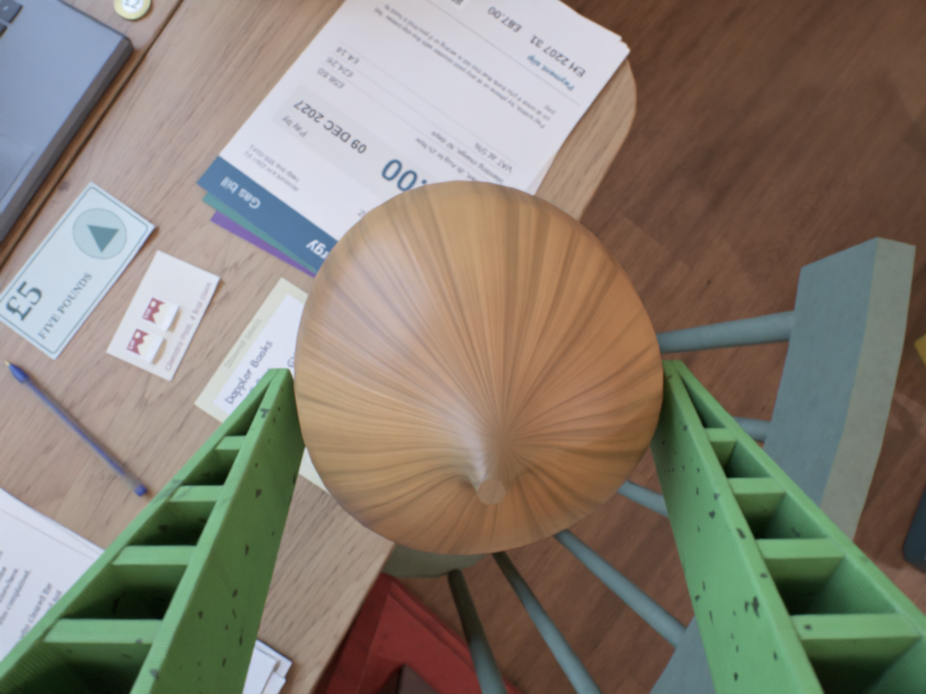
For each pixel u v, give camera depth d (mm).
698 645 335
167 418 436
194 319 444
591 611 1146
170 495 85
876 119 1277
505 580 1146
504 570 608
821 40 1292
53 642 67
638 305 95
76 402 435
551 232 90
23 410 433
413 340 81
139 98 461
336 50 466
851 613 74
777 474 84
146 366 439
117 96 465
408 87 466
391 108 463
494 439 75
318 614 426
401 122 463
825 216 1248
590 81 473
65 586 418
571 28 477
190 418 437
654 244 1229
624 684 1133
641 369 92
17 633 413
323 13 474
